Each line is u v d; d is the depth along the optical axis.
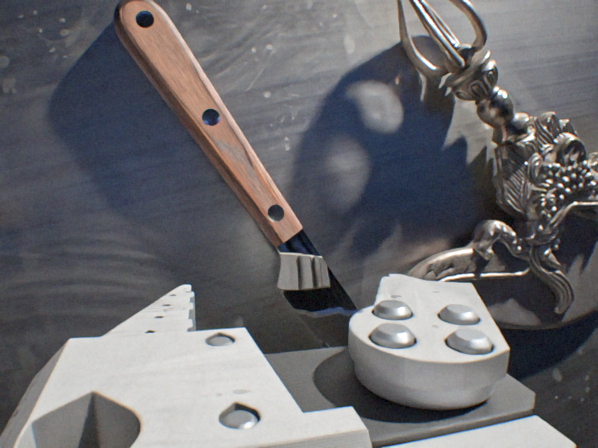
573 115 0.213
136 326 0.090
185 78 0.153
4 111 0.147
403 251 0.189
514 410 0.054
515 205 0.188
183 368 0.057
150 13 0.149
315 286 0.173
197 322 0.167
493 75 0.173
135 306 0.161
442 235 0.194
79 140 0.154
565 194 0.189
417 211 0.190
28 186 0.150
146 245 0.162
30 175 0.150
